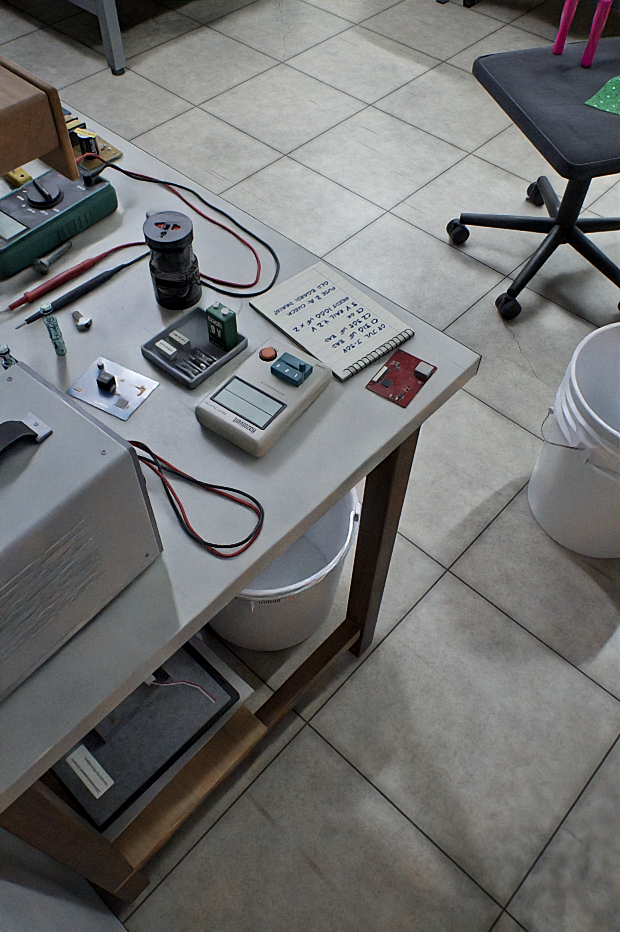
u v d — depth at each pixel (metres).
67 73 2.530
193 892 1.118
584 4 2.886
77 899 0.896
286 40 2.686
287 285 0.805
